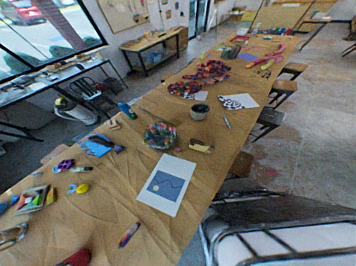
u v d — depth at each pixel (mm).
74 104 1769
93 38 4121
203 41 4464
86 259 536
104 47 2412
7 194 773
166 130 893
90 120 2119
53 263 562
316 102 2158
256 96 1173
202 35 4882
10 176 1717
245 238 501
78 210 688
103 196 724
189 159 827
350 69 2698
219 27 5397
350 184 1352
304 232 498
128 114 1001
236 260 422
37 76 1922
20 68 3213
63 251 585
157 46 3474
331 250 356
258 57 1663
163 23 3171
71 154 922
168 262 537
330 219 544
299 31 4191
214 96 1220
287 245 410
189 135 950
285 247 410
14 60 3208
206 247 652
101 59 2098
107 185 761
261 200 894
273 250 429
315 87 2411
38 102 2125
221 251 489
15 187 797
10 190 787
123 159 864
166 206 667
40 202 719
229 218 649
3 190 1601
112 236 606
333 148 1620
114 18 2247
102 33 2267
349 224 520
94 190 748
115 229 623
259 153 1653
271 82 1281
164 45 3562
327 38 3813
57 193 754
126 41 2695
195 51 3953
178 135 957
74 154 920
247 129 948
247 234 528
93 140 613
